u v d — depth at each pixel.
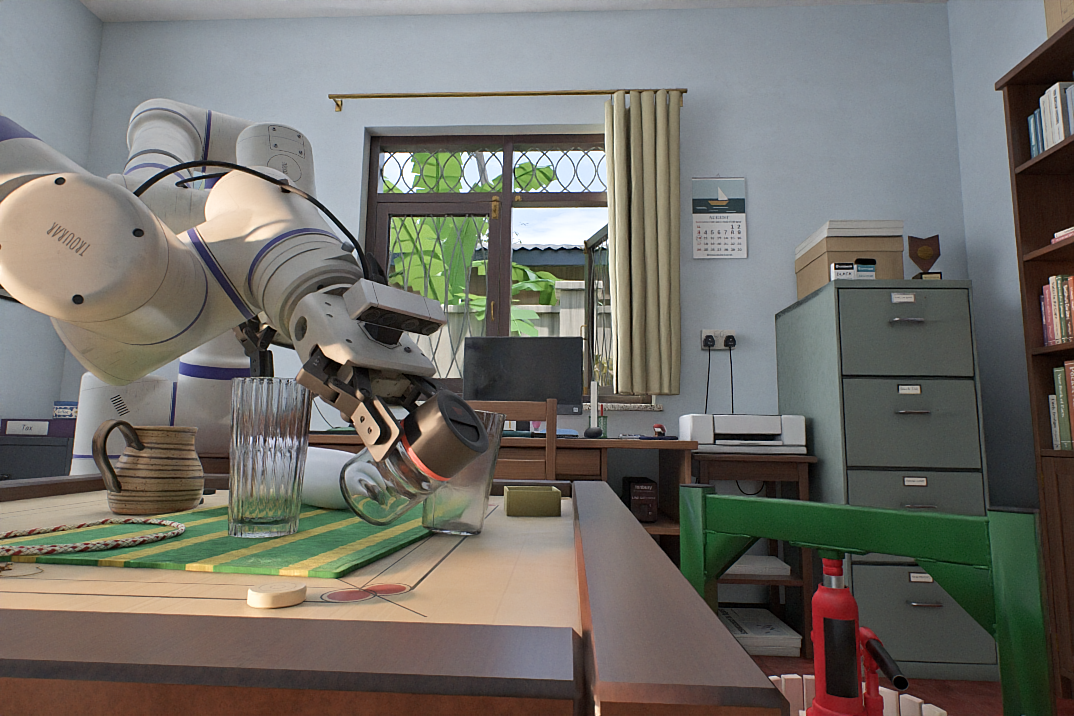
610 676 0.188
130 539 0.489
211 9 3.042
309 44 3.069
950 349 2.098
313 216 0.595
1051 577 1.874
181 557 0.441
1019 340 2.427
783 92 2.900
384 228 3.021
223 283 0.564
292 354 2.864
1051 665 0.776
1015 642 0.777
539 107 2.958
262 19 3.102
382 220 3.027
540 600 0.357
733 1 2.929
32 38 2.735
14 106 2.650
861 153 2.841
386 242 3.011
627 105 2.934
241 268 0.566
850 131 2.857
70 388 2.902
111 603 0.336
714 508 1.092
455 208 3.014
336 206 2.948
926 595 2.000
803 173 2.844
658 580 0.316
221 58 3.086
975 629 1.978
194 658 0.197
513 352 2.543
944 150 2.821
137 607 0.330
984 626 0.805
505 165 3.029
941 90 2.859
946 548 0.843
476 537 0.574
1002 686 0.782
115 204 0.407
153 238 0.416
